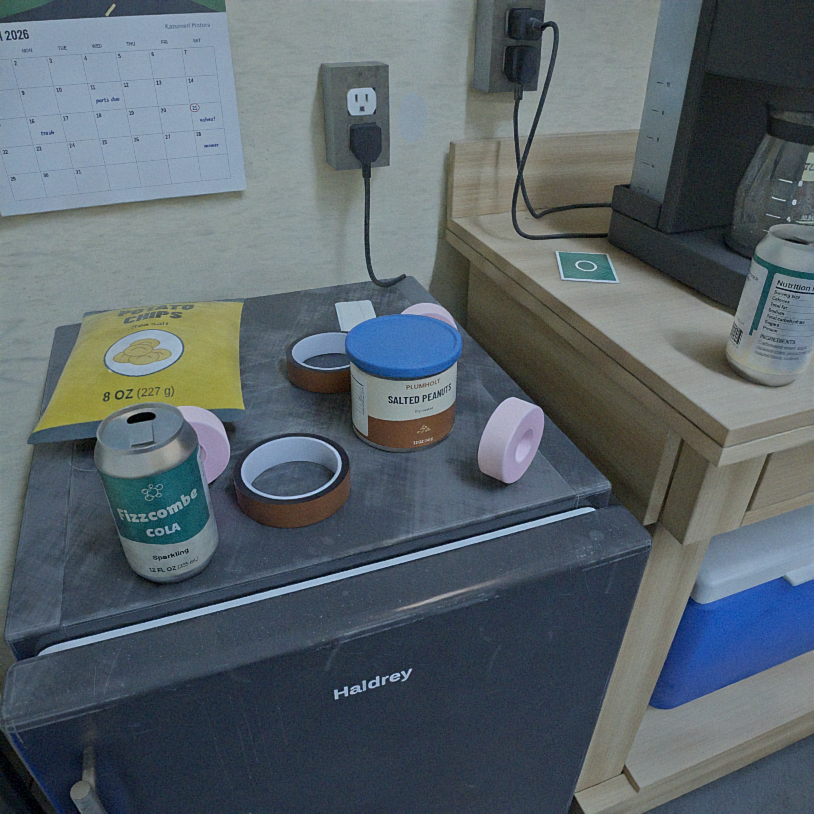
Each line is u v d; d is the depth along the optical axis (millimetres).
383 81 762
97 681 407
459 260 978
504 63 796
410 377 555
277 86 769
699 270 682
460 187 886
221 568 482
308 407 660
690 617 923
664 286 716
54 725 397
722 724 1046
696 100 641
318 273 913
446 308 1015
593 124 934
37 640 438
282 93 775
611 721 883
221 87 739
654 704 1064
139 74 704
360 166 807
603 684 617
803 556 917
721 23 590
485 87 816
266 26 731
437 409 584
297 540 507
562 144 903
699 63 624
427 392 568
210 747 461
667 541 689
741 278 636
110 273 816
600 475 572
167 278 844
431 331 604
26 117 688
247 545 502
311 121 803
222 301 800
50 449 601
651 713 1065
